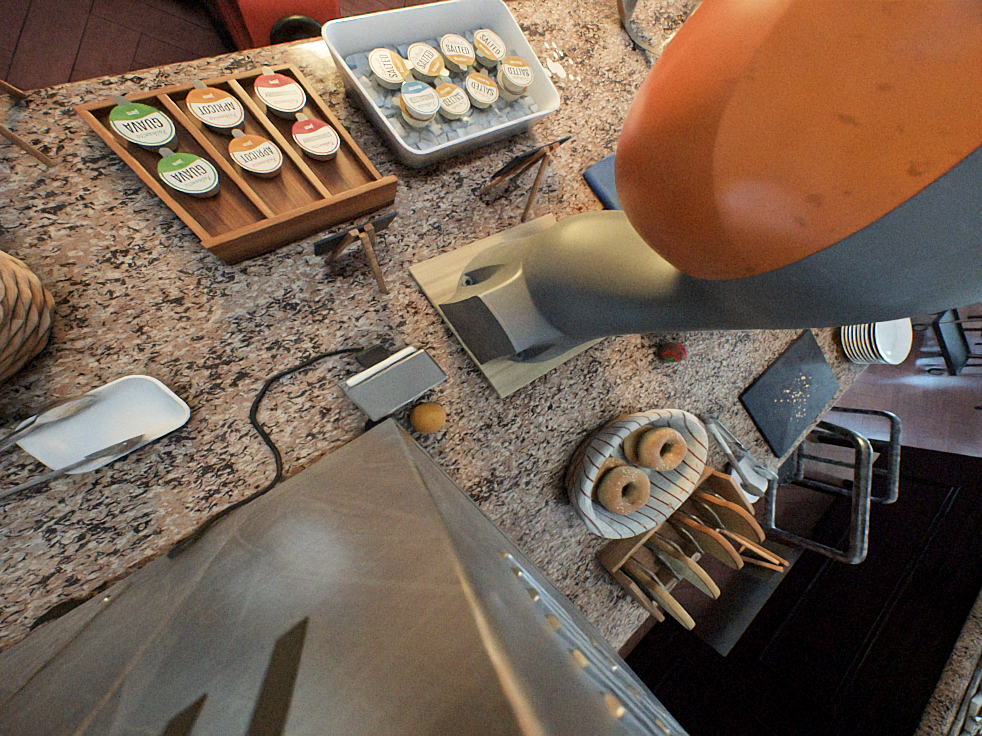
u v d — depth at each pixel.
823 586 1.672
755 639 1.615
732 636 2.124
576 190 0.554
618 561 0.542
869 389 2.768
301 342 0.404
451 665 0.061
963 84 0.093
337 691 0.068
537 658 0.071
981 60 0.090
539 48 0.527
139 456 0.349
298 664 0.080
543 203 0.531
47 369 0.323
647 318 0.283
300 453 0.405
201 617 0.127
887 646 1.391
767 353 0.751
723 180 0.128
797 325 0.207
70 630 0.187
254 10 0.744
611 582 0.586
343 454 0.267
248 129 0.373
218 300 0.374
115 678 0.117
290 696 0.072
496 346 0.376
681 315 0.263
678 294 0.255
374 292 0.436
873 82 0.098
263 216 0.379
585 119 0.560
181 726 0.079
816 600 1.636
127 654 0.129
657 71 0.138
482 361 0.459
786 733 1.314
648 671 1.704
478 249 0.479
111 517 0.341
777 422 0.750
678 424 0.568
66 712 0.112
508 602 0.091
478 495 0.492
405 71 0.394
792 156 0.114
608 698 0.095
